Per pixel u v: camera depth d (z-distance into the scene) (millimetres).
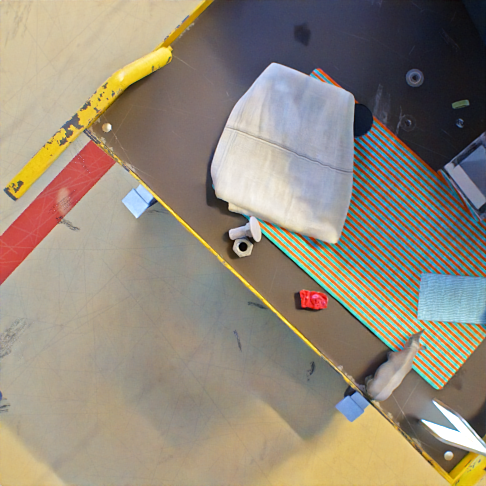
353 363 1266
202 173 1274
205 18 1281
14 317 2016
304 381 2011
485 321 1260
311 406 2010
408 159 1271
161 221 2023
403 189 1270
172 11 2038
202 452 2006
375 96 1278
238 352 2014
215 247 1271
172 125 1276
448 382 1265
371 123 1236
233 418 2009
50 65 2034
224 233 1271
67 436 2007
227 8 1282
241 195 1251
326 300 1260
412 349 1216
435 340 1263
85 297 2017
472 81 1278
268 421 2009
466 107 1277
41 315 2016
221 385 2011
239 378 2012
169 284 2018
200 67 1279
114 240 2021
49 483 2004
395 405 1264
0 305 2017
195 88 1278
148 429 2008
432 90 1278
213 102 1277
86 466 2005
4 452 2006
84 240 2021
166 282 2019
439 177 1270
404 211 1269
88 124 1159
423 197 1269
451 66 1279
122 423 2008
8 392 2011
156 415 2009
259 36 1280
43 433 2008
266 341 2014
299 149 1260
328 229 1240
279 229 1268
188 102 1277
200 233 1271
